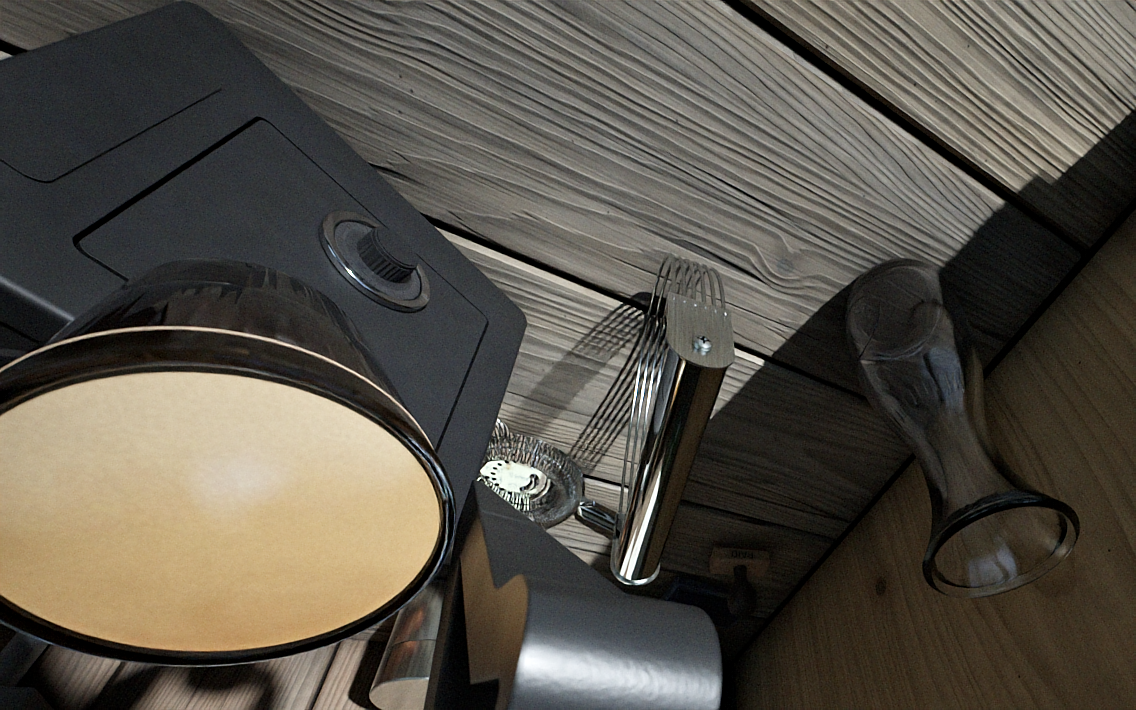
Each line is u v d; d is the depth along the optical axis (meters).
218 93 0.197
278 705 0.470
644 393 0.361
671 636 0.056
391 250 0.222
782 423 0.396
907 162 0.280
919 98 0.260
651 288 0.311
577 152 0.258
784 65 0.244
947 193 0.294
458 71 0.231
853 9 0.233
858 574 0.473
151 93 0.176
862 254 0.313
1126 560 0.272
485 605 0.065
